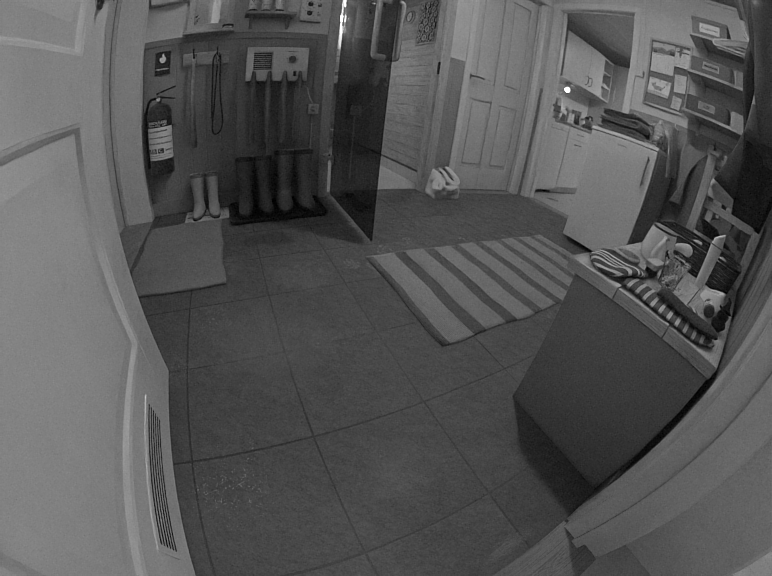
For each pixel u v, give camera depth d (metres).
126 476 0.310
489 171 2.785
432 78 2.078
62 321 0.261
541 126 2.557
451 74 2.024
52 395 0.199
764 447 0.182
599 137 1.610
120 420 0.372
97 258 0.415
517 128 2.644
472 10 1.751
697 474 0.255
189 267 1.214
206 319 0.975
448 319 1.121
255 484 0.553
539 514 0.533
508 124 2.583
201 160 1.648
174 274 1.158
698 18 0.746
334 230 1.686
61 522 0.116
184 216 1.696
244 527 0.463
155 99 1.244
